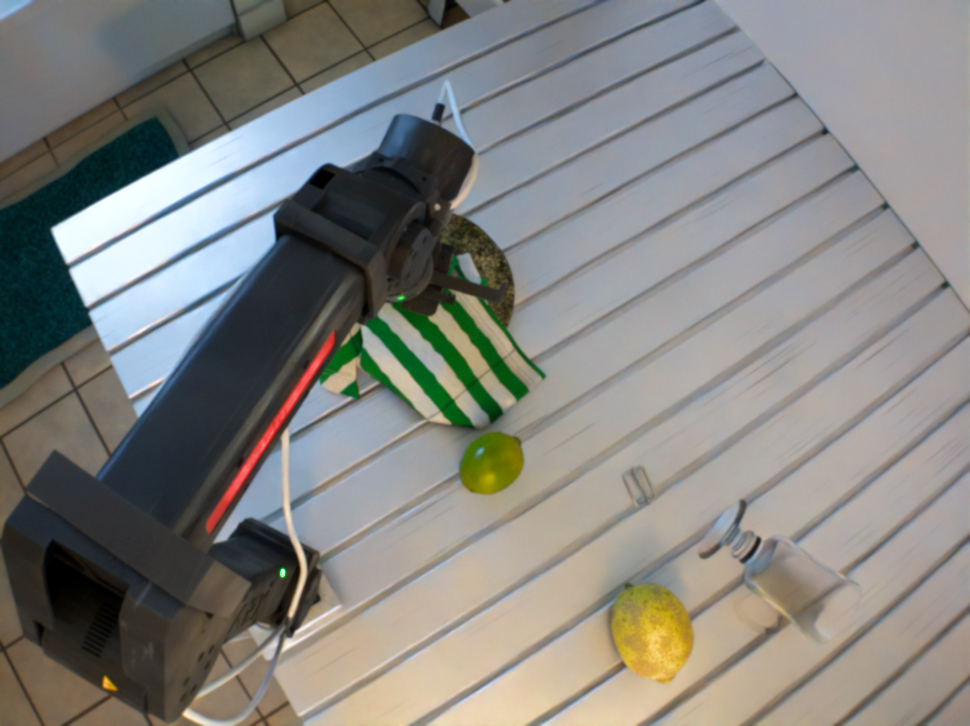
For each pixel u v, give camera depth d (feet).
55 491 0.980
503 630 2.396
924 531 2.544
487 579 2.440
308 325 1.217
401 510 2.530
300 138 2.879
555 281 2.759
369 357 2.495
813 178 2.937
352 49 6.142
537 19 3.094
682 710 2.344
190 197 2.799
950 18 2.212
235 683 4.717
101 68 5.485
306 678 2.324
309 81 6.035
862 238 2.870
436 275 1.963
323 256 1.295
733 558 2.492
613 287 2.753
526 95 2.977
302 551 1.858
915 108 2.550
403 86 2.964
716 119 2.992
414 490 2.512
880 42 2.529
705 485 2.560
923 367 2.768
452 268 2.530
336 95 2.938
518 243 2.814
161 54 5.757
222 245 2.731
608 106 2.981
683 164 2.920
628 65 3.047
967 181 2.506
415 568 2.440
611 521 2.550
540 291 2.763
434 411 2.512
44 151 5.760
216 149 2.846
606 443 2.587
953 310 2.803
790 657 2.404
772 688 2.373
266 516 2.468
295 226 1.300
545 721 2.339
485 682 2.383
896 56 2.500
